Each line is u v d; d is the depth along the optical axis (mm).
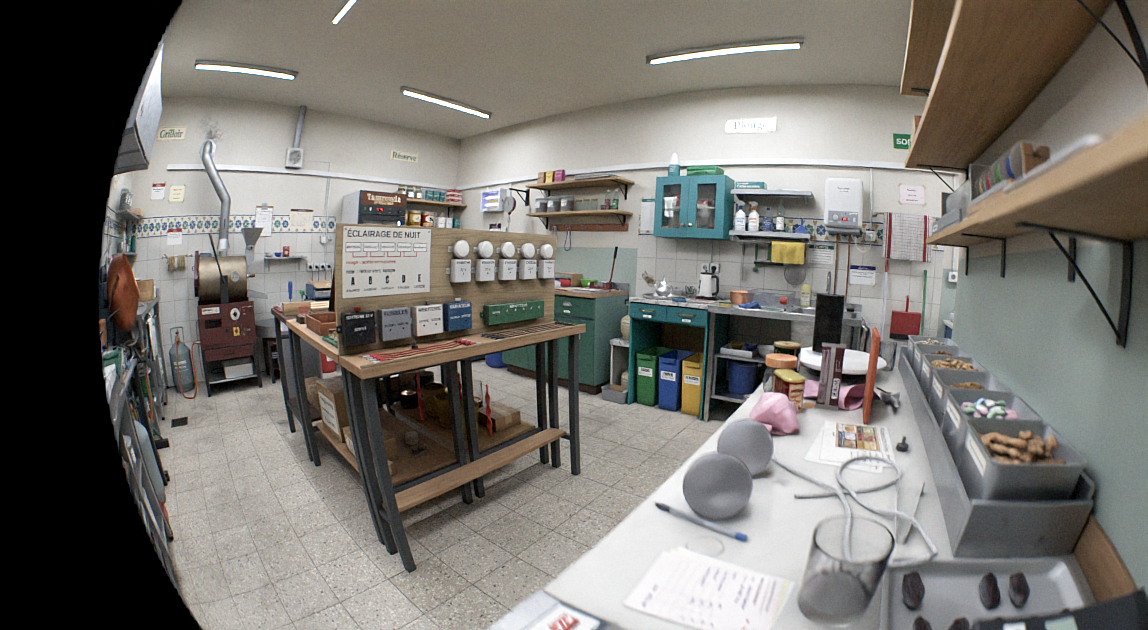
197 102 1510
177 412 1323
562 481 2112
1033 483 348
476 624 998
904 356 1291
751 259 3495
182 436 1137
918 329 2898
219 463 1185
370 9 1667
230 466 1227
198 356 1968
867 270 3089
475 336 1678
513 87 3412
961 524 383
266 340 2524
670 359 3315
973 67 541
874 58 2465
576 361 2145
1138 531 172
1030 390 614
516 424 2204
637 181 3904
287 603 682
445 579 1180
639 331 3506
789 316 2817
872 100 2942
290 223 2990
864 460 678
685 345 3785
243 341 2219
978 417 527
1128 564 162
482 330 1775
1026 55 430
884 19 1930
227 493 1016
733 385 3212
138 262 1128
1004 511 346
